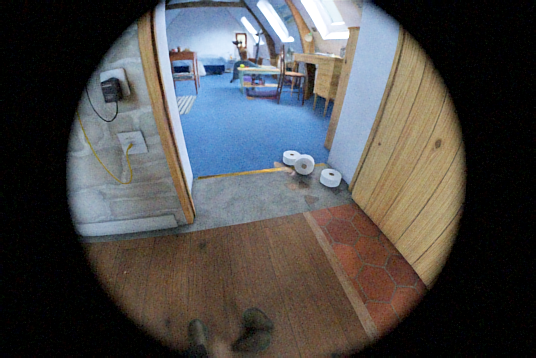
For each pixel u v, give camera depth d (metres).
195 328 0.464
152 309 0.537
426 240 0.625
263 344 0.449
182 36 6.217
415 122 0.627
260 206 0.982
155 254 0.712
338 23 2.345
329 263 0.728
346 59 1.199
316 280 0.668
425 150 0.605
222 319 0.542
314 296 0.618
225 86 3.966
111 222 0.718
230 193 1.057
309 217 0.931
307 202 1.023
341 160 1.231
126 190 0.663
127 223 0.745
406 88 0.634
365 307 0.579
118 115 0.505
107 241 0.728
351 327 0.526
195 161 1.326
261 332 0.479
